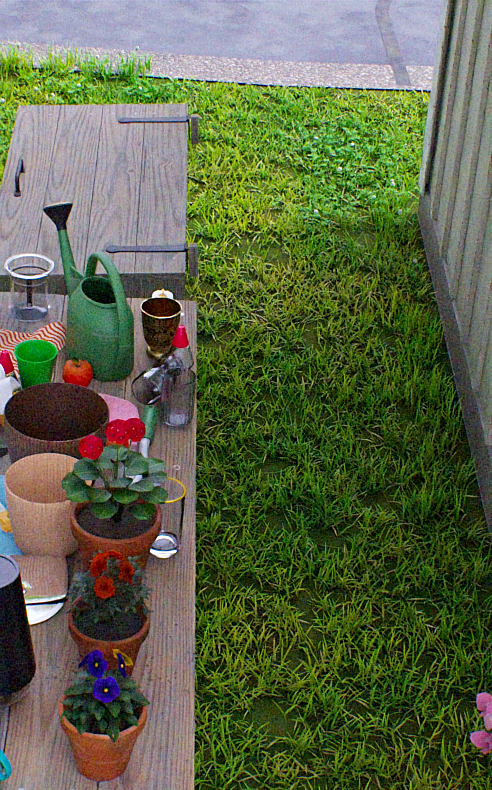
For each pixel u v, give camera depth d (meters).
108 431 2.716
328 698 3.767
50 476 2.999
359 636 3.939
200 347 4.966
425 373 4.750
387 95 6.594
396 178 5.972
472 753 3.665
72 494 2.770
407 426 4.614
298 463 4.468
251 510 4.289
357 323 5.140
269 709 3.735
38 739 2.590
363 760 3.593
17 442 3.003
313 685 3.788
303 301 5.184
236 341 5.007
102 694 2.429
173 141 4.815
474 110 4.880
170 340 3.483
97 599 2.645
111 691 2.430
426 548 4.218
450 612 4.050
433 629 3.995
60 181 4.607
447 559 4.175
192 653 2.774
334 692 3.792
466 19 5.076
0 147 5.938
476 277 4.715
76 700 2.461
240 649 3.891
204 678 3.803
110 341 3.376
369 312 5.197
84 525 2.836
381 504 4.389
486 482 4.396
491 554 4.246
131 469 2.789
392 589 4.106
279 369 4.871
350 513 4.333
